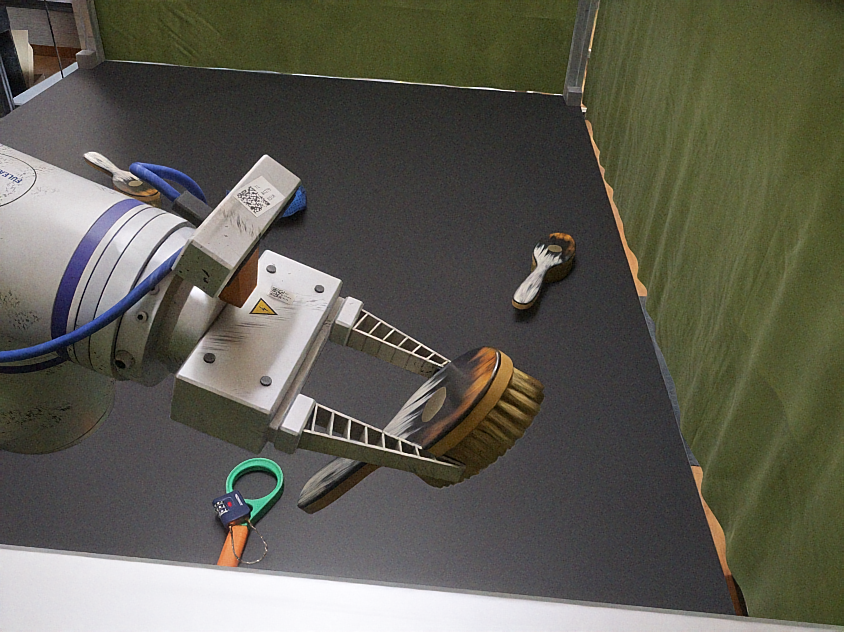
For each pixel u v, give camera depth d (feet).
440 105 5.836
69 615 0.192
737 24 2.741
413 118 5.569
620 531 2.484
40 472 2.562
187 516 2.441
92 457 2.631
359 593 0.201
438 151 5.074
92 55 6.104
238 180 4.538
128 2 6.057
